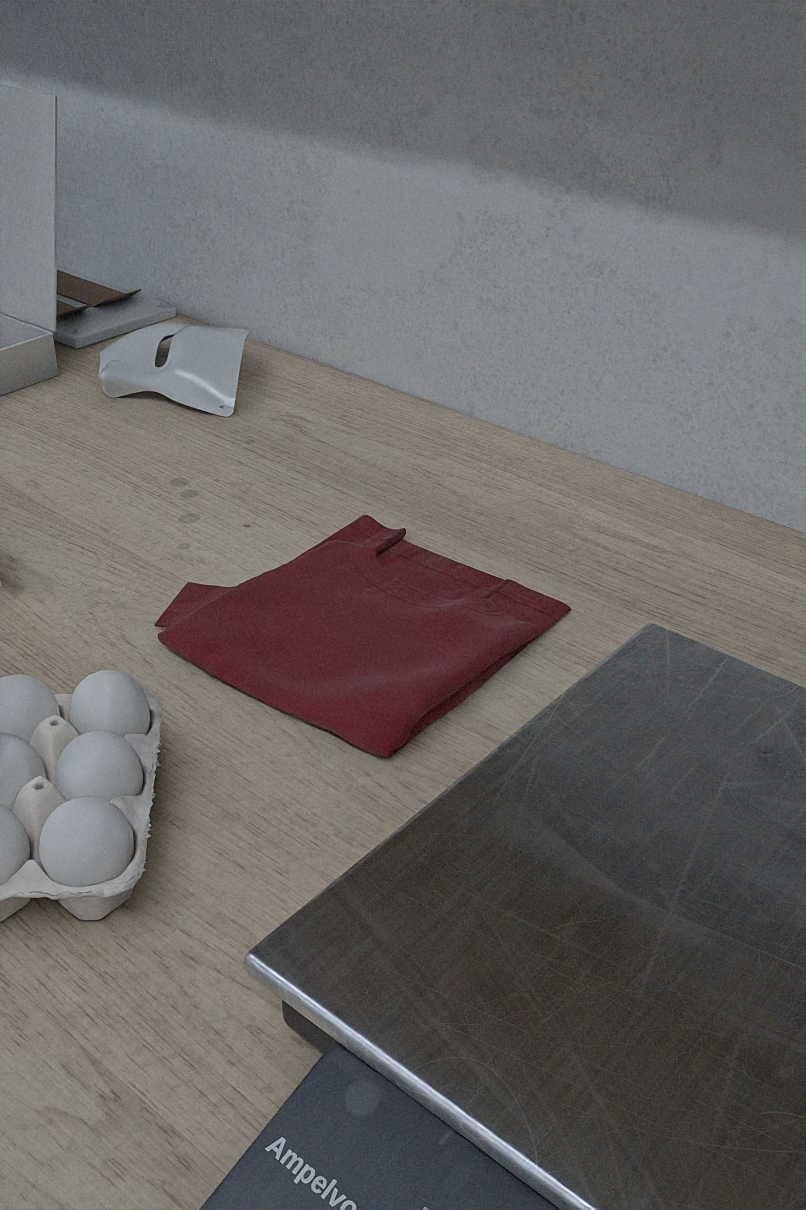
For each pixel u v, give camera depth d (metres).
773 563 0.852
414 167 0.994
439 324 1.047
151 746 0.621
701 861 0.530
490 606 0.782
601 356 0.952
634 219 0.884
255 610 0.764
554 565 0.843
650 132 0.848
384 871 0.521
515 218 0.951
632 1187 0.401
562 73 0.873
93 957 0.543
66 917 0.562
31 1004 0.521
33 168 1.045
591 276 0.928
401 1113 0.438
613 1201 0.397
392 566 0.833
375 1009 0.460
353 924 0.495
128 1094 0.485
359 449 0.994
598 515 0.907
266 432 1.018
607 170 0.882
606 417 0.973
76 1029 0.510
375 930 0.493
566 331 0.964
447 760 0.664
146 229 1.251
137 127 1.195
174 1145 0.467
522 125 0.912
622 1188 0.401
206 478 0.944
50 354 1.095
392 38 0.956
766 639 0.771
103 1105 0.480
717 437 0.915
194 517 0.890
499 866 0.525
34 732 0.607
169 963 0.541
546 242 0.941
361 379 1.120
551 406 1.005
